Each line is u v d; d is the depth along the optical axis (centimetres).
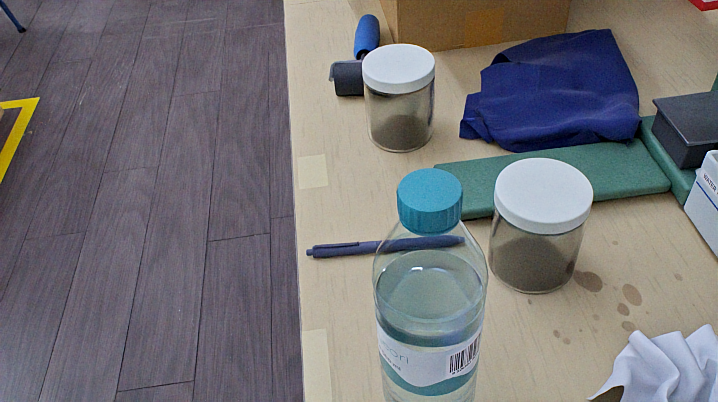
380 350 37.8
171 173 198.1
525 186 46.5
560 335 47.6
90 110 227.3
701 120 54.6
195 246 174.4
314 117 70.2
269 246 172.3
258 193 188.3
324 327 49.8
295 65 78.4
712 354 42.7
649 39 76.7
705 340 43.6
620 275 51.3
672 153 56.2
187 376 144.7
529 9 75.8
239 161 199.9
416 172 30.3
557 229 44.2
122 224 182.9
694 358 41.9
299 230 57.7
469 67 75.2
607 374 45.0
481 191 56.8
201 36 261.1
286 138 206.7
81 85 240.2
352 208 59.2
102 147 210.6
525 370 45.7
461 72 74.5
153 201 189.2
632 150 59.3
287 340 149.8
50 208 190.3
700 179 51.5
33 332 157.1
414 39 76.5
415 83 58.1
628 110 60.3
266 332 151.9
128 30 269.7
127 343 152.6
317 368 47.1
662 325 47.6
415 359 34.6
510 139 62.3
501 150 63.7
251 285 162.8
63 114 226.7
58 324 158.3
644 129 60.0
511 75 69.8
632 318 48.3
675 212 55.8
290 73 77.2
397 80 57.9
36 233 182.9
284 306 157.2
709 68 71.4
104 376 146.4
